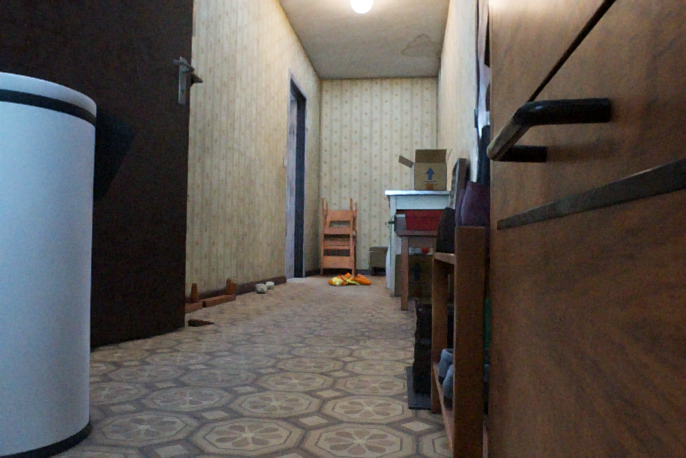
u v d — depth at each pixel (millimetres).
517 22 385
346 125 7084
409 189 6949
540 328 314
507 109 428
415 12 5071
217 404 1131
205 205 3172
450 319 1210
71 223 872
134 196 1894
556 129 282
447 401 756
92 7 1702
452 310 1353
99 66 1736
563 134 269
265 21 4422
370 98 7056
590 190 224
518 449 368
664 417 157
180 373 1403
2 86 783
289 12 5110
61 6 1589
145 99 1942
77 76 1652
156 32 1993
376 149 7022
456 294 551
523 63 366
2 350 777
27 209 804
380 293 4073
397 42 5832
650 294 169
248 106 3993
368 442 921
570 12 255
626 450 184
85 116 907
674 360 152
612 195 199
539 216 314
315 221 6883
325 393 1235
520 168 376
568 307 258
